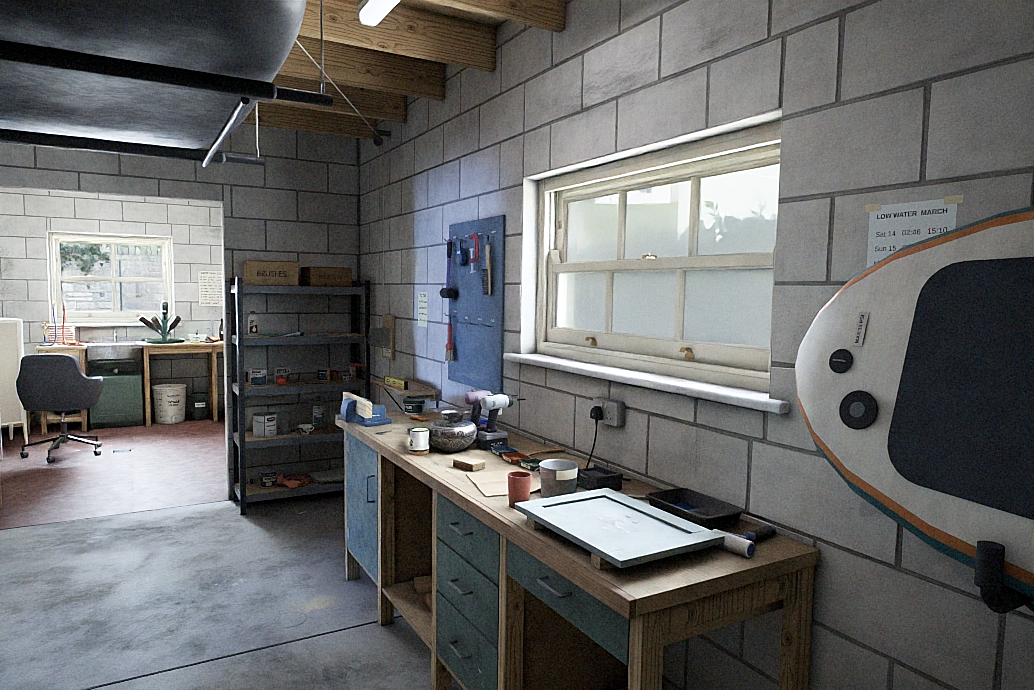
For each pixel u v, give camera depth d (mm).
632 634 1534
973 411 1254
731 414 2045
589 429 2680
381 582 3104
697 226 2387
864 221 1661
